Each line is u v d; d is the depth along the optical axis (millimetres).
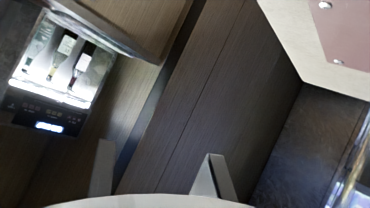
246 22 2070
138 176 1732
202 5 1681
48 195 1911
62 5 1147
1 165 1860
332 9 281
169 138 1839
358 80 460
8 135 1829
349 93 543
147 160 1746
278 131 3427
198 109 1979
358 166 5277
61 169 1916
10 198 1982
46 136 2029
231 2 1852
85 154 1838
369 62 353
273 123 3205
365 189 6899
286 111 3402
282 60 2798
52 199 1880
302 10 335
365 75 429
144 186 1810
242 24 2038
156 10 1540
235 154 2707
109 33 1349
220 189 67
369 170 6974
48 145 2058
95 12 1284
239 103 2417
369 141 5296
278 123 3331
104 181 59
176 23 1748
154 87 1697
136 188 1757
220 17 1817
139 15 1468
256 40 2271
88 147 1842
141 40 1531
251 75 2410
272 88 2846
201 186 77
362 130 3522
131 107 1747
